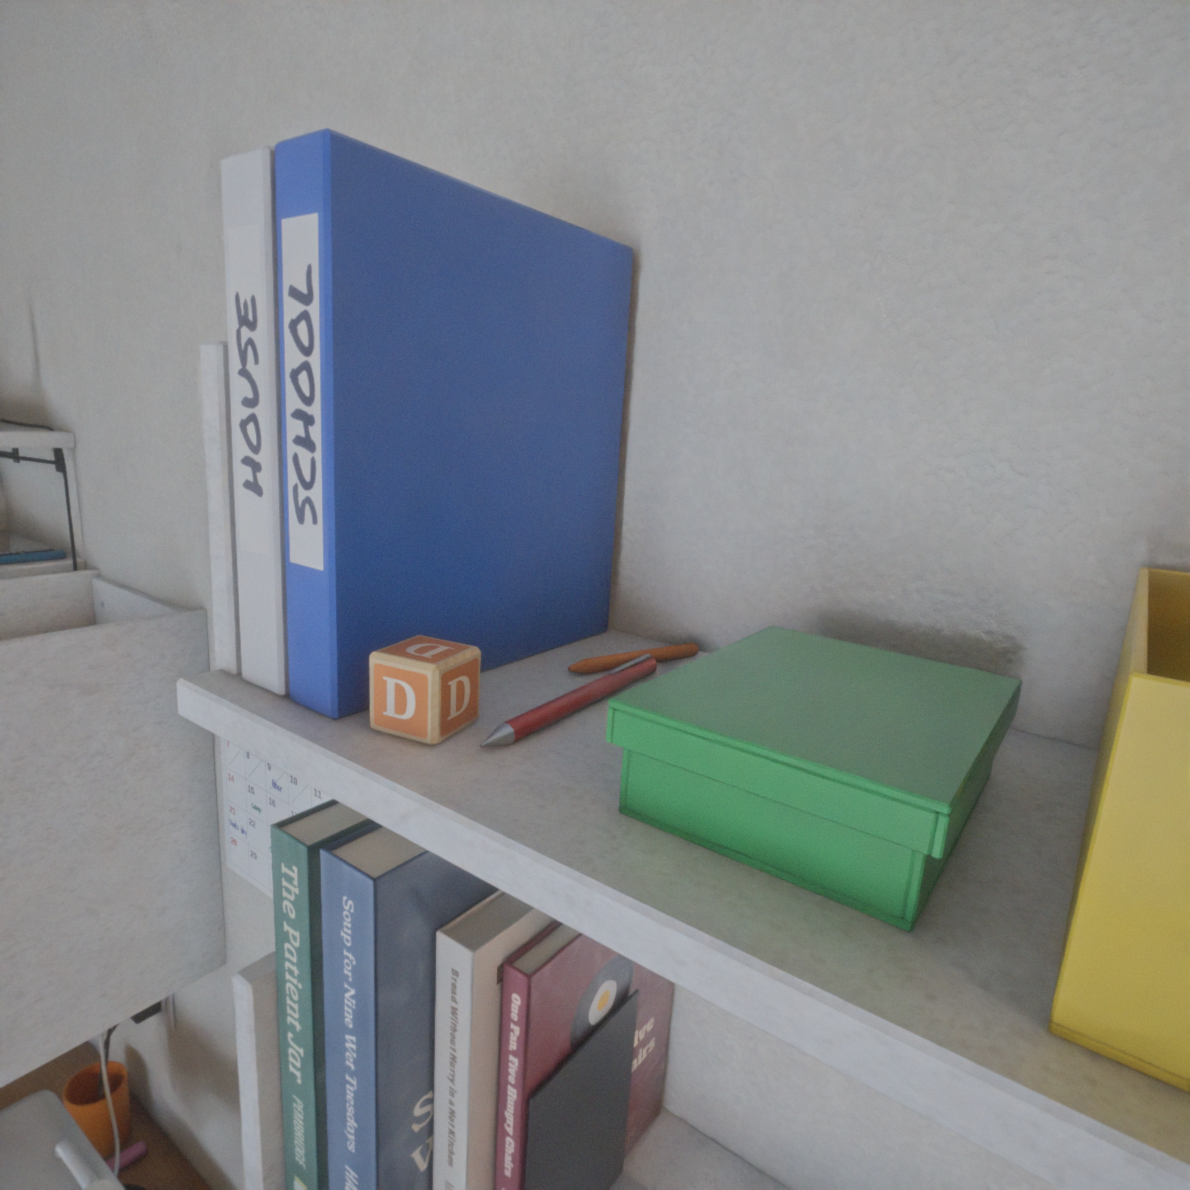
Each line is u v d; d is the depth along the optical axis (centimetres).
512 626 41.6
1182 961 16.1
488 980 37.2
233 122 67.4
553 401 41.0
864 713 25.9
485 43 49.9
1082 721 35.3
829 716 25.4
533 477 40.8
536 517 41.6
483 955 36.5
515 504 40.0
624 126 44.8
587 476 44.7
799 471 41.6
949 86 34.7
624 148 45.0
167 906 85.0
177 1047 105.9
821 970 19.6
